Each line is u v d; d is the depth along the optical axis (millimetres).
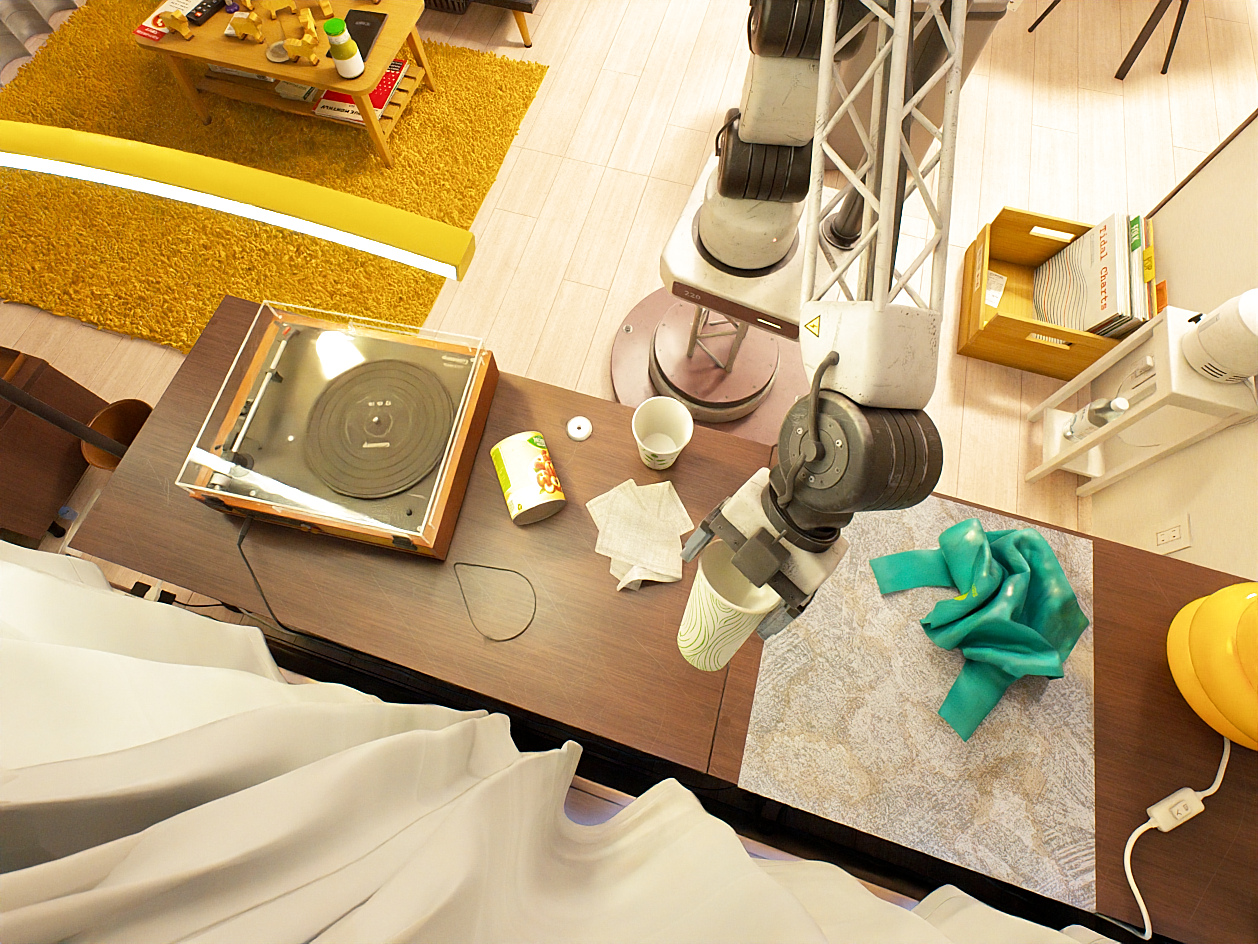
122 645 628
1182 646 875
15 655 364
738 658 942
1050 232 2310
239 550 988
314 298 2237
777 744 895
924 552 990
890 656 938
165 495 1059
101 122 2582
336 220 395
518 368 2124
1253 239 1559
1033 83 2615
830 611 965
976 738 893
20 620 532
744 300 1415
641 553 986
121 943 181
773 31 945
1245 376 1376
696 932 346
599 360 2131
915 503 570
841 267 565
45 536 1923
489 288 2255
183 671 510
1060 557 991
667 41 2755
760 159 1221
